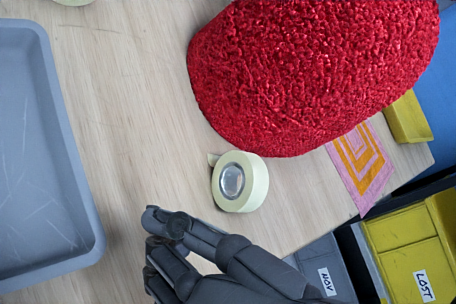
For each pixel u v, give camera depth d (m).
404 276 1.203
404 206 1.230
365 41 0.311
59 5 0.314
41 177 0.238
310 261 1.503
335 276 1.429
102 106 0.306
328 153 0.539
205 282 0.149
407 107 0.914
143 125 0.329
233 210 0.328
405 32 0.319
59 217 0.235
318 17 0.318
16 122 0.240
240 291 0.142
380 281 1.238
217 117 0.382
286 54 0.333
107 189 0.277
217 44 0.377
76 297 0.221
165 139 0.340
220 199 0.343
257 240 0.365
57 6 0.312
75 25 0.319
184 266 0.162
